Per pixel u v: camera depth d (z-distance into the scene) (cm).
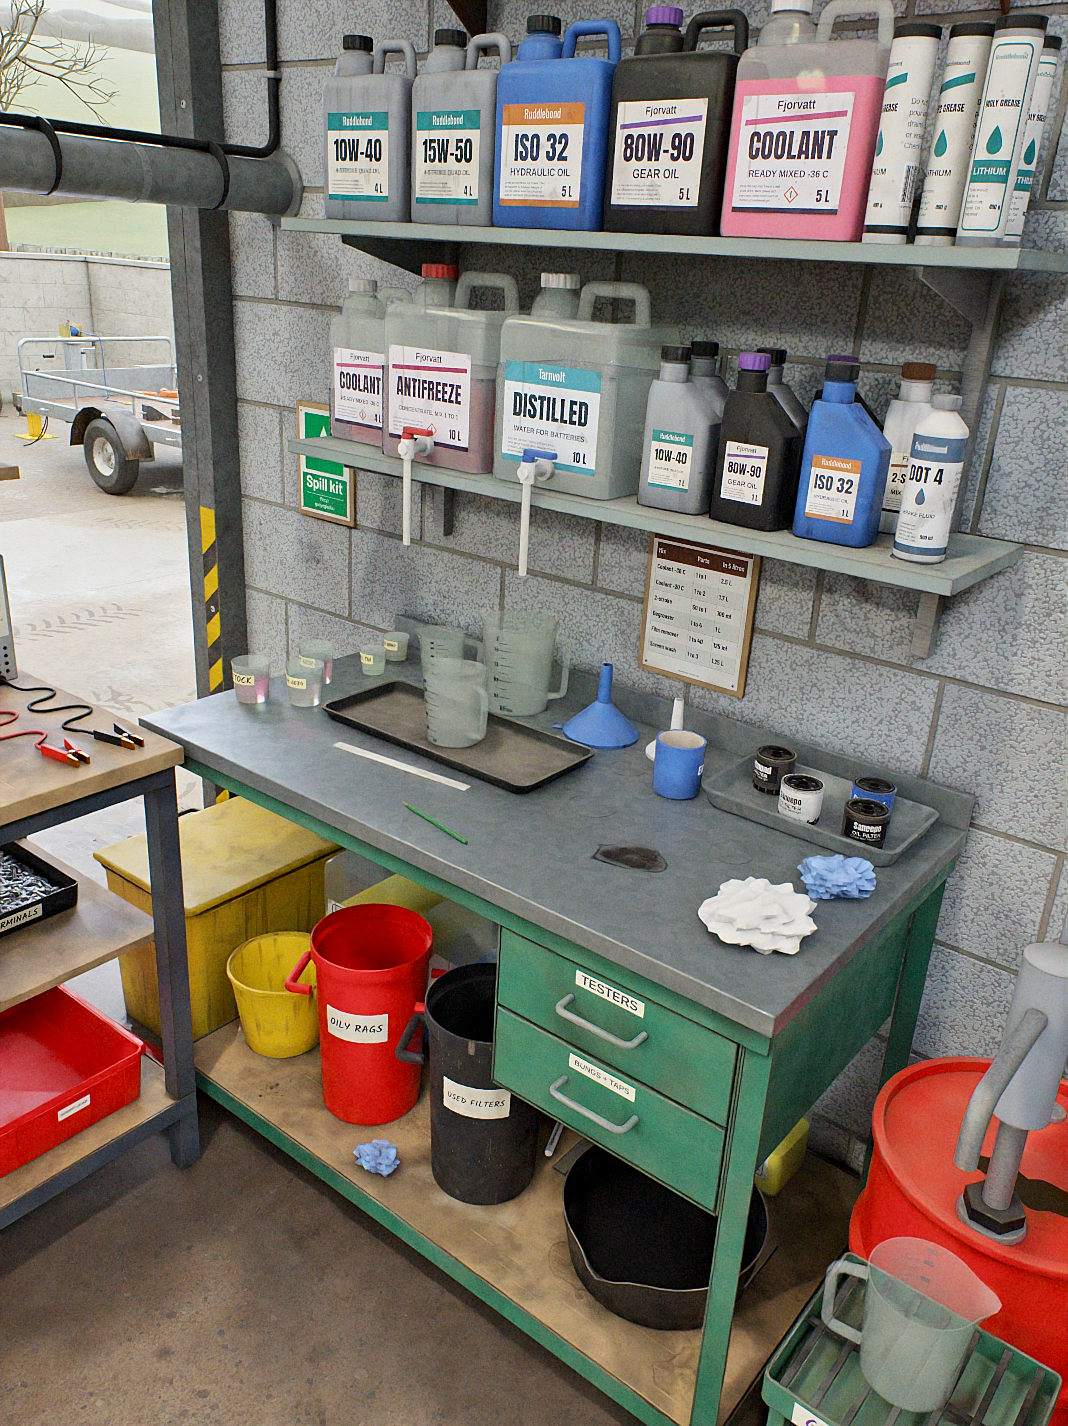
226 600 281.3
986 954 186.5
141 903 247.8
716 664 203.0
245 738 198.1
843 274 172.5
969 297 152.3
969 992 190.1
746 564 194.1
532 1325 180.1
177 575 612.3
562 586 221.5
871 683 186.6
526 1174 202.1
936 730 182.0
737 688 201.8
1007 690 173.2
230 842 260.8
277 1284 201.8
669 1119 150.8
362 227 187.9
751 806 176.8
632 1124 153.3
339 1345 191.5
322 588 266.4
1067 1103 159.9
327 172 199.6
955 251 132.4
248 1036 232.7
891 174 138.8
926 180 139.1
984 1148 150.6
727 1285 152.0
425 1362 189.4
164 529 704.9
